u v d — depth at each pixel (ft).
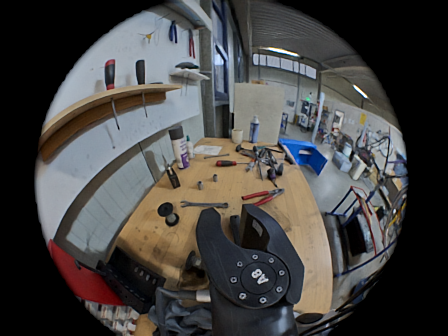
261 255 0.214
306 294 0.387
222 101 4.556
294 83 16.584
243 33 6.359
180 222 1.023
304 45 5.683
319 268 0.529
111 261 0.519
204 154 2.116
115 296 0.215
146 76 0.727
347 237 2.405
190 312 0.387
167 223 0.994
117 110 0.566
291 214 1.038
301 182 1.428
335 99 13.918
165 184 1.467
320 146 10.571
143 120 0.969
